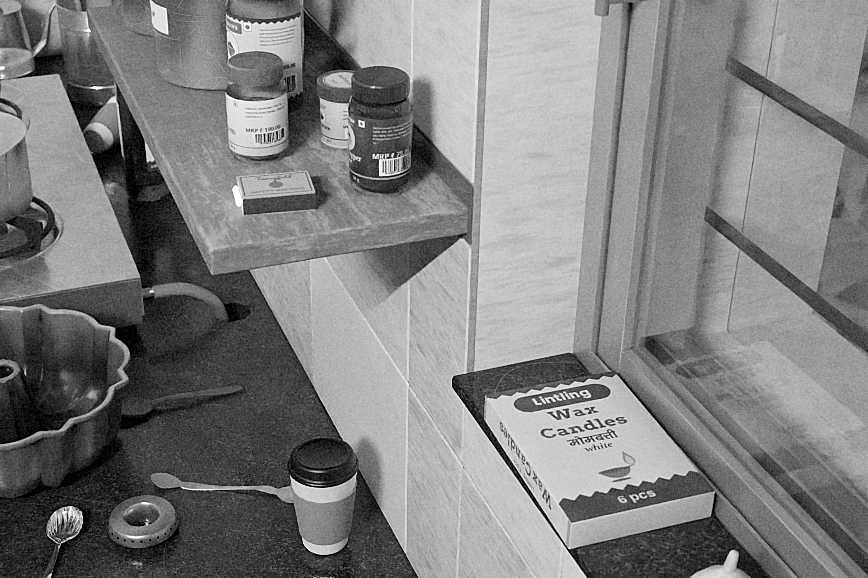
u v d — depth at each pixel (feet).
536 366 3.378
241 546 4.187
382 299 3.924
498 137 3.054
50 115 6.461
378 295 3.955
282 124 3.297
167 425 4.737
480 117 3.010
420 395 3.737
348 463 3.995
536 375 3.342
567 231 3.260
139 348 5.172
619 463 2.916
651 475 2.882
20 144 5.152
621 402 3.120
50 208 5.486
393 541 4.221
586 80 3.068
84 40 7.086
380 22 3.518
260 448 4.630
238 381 4.988
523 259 3.251
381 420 4.155
